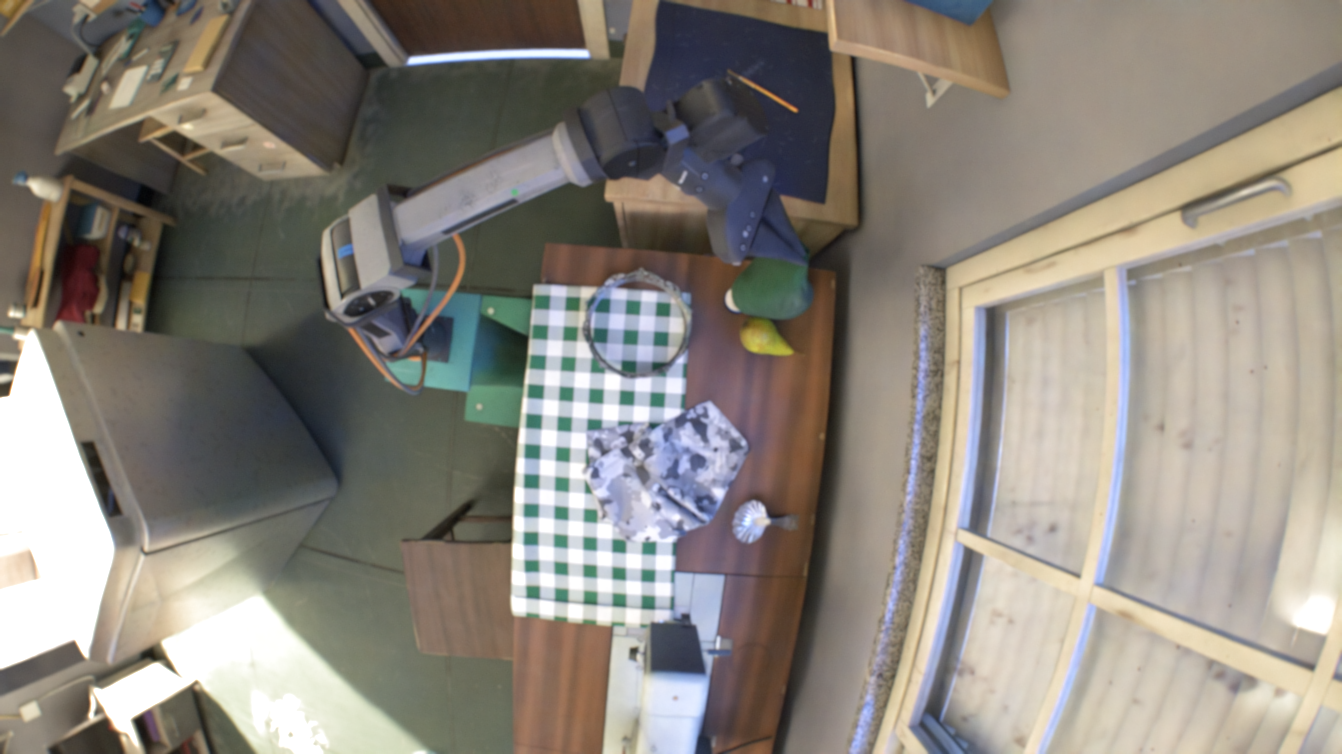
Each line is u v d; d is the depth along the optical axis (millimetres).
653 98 812
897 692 534
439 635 1101
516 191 383
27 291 932
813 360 831
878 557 640
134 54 897
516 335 1161
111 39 908
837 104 813
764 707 801
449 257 1611
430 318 650
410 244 399
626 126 356
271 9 998
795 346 832
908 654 536
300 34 1172
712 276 838
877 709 550
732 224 476
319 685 1534
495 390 1578
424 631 1102
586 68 1644
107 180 1311
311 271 1612
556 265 840
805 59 817
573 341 833
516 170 380
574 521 819
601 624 810
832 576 796
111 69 898
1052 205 344
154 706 1173
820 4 821
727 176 452
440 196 388
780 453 824
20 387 621
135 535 679
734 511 820
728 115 363
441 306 644
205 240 1623
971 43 386
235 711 1519
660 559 815
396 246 391
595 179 386
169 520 777
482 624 1103
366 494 1574
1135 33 203
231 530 1017
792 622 810
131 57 897
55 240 942
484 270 1609
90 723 801
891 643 555
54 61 759
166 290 1614
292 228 1621
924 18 387
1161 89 194
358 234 402
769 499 821
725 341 833
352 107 1594
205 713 1514
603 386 829
